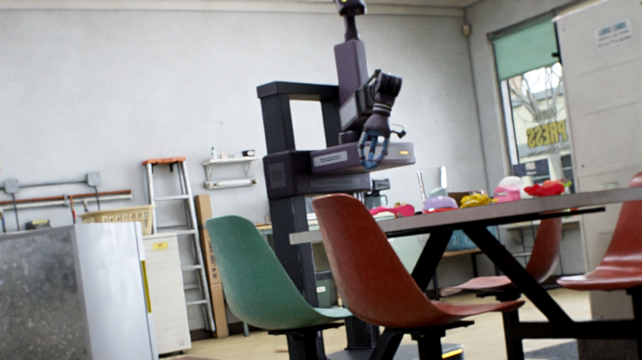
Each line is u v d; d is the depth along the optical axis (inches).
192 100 309.70
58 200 285.24
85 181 289.22
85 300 115.38
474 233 118.42
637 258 126.92
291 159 129.64
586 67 140.11
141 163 299.57
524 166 339.55
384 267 92.95
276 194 131.91
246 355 243.55
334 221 96.61
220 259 116.32
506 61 357.74
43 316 117.27
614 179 138.27
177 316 266.47
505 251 120.69
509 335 137.01
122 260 125.68
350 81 139.01
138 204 298.42
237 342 282.79
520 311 265.59
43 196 282.92
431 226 112.52
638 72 131.77
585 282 117.06
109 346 119.65
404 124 353.81
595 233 142.90
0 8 277.93
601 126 139.11
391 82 107.32
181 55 308.40
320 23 336.82
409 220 107.58
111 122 295.04
